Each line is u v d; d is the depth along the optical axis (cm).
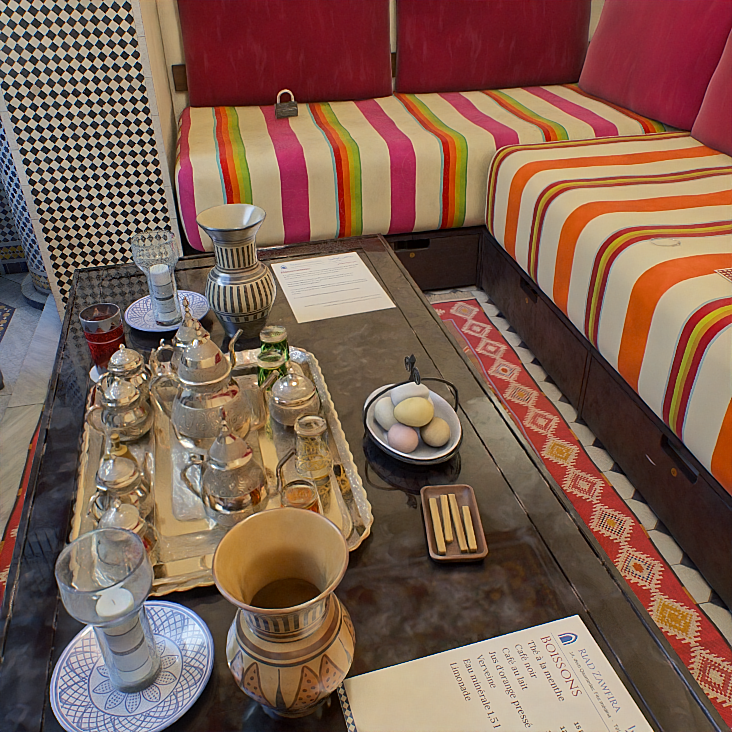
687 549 148.4
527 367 212.7
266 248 174.4
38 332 236.1
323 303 150.8
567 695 75.3
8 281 280.8
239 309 132.4
